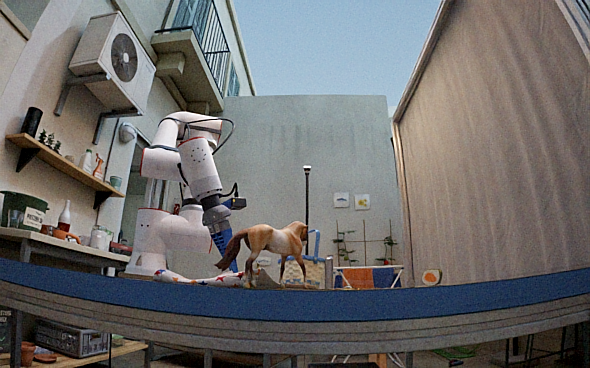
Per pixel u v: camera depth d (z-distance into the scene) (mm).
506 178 828
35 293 331
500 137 858
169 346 2385
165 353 2723
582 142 520
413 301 298
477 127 1010
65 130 1937
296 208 3950
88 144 2214
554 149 617
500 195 875
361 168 4070
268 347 302
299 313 303
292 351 299
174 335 310
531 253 699
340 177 4049
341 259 3695
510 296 288
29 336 1462
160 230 943
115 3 2350
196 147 746
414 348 290
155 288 319
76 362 1310
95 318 325
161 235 943
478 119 1004
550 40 590
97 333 1684
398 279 2658
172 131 1014
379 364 2097
